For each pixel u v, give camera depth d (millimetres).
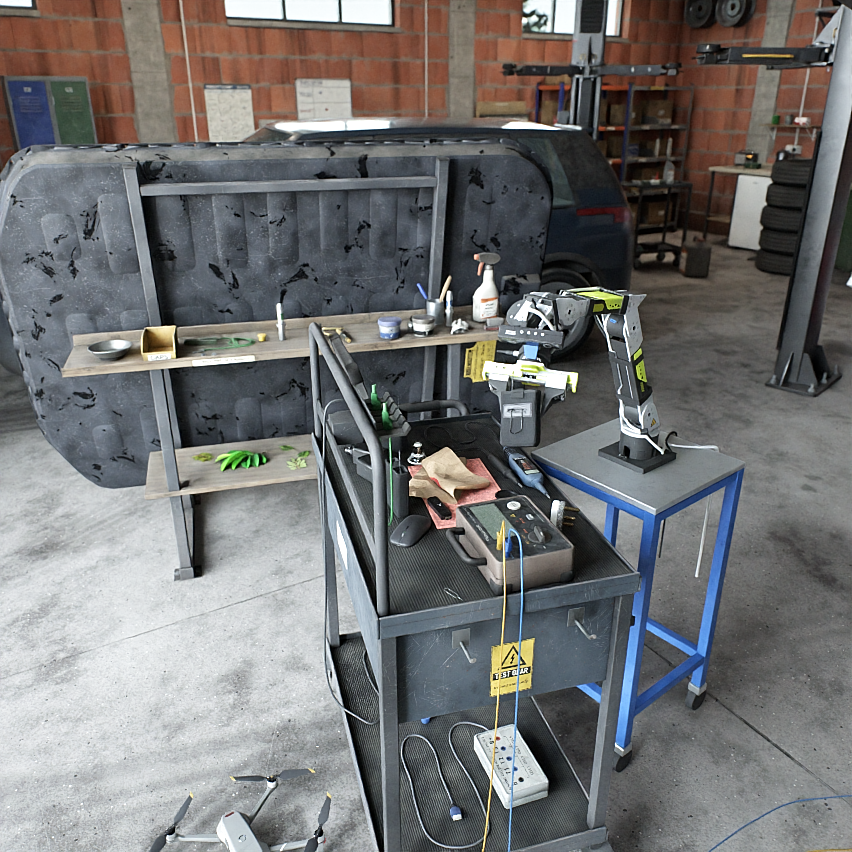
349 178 2634
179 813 1837
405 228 2824
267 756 2082
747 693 2301
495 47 8375
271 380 3038
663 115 9634
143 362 2472
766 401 4496
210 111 7103
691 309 6428
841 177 4258
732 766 2051
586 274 5131
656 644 2507
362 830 1873
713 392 4632
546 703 2264
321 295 2886
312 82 7482
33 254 2522
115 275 2634
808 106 8402
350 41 7549
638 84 9554
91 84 6552
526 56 8610
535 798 1726
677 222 10286
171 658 2445
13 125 5968
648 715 2220
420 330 2740
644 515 1736
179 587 2798
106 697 2287
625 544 3065
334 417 1733
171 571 2892
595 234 4819
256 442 3065
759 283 7315
